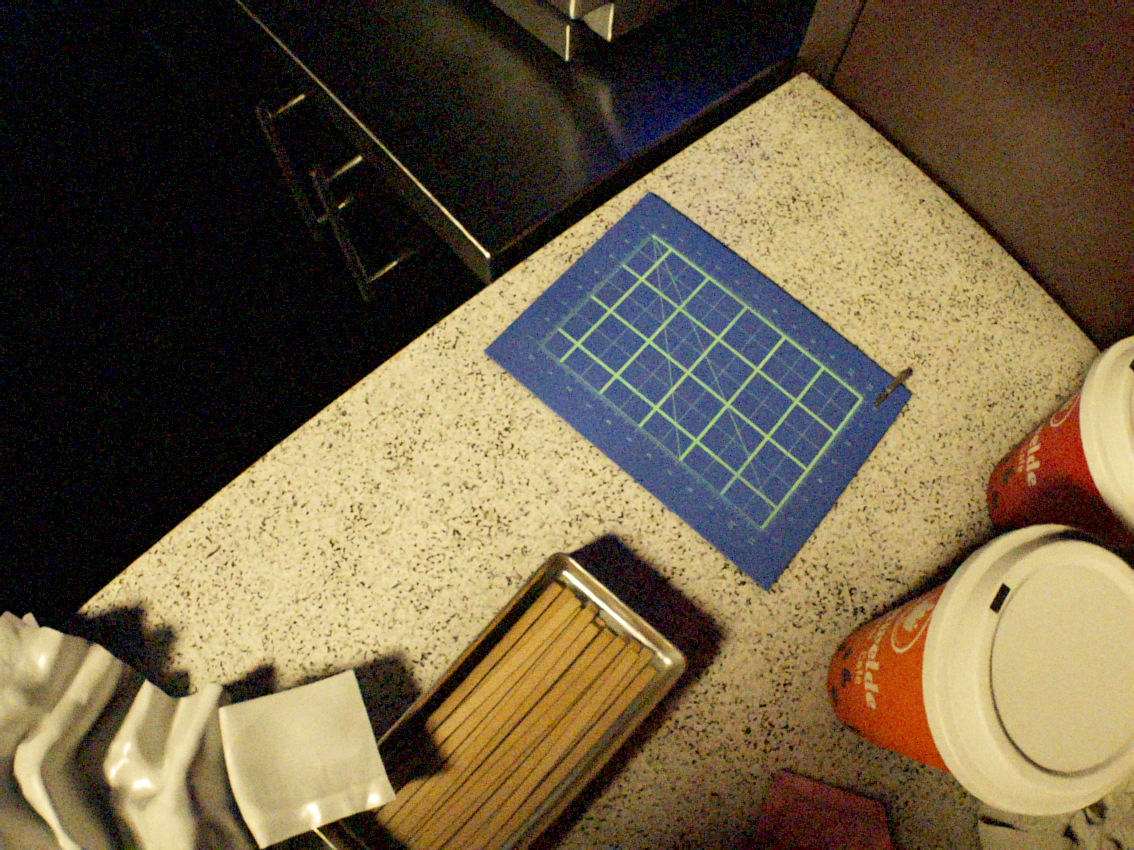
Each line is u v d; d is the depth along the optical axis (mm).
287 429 1312
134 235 1446
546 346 379
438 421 369
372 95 437
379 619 337
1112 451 247
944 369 383
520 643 328
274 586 341
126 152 1522
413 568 345
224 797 284
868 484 362
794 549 348
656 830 308
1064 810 183
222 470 1285
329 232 933
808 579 346
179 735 285
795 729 323
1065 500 285
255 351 1361
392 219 612
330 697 302
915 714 223
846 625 339
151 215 1463
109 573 1217
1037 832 285
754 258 402
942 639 202
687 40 457
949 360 385
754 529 351
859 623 339
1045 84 318
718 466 360
